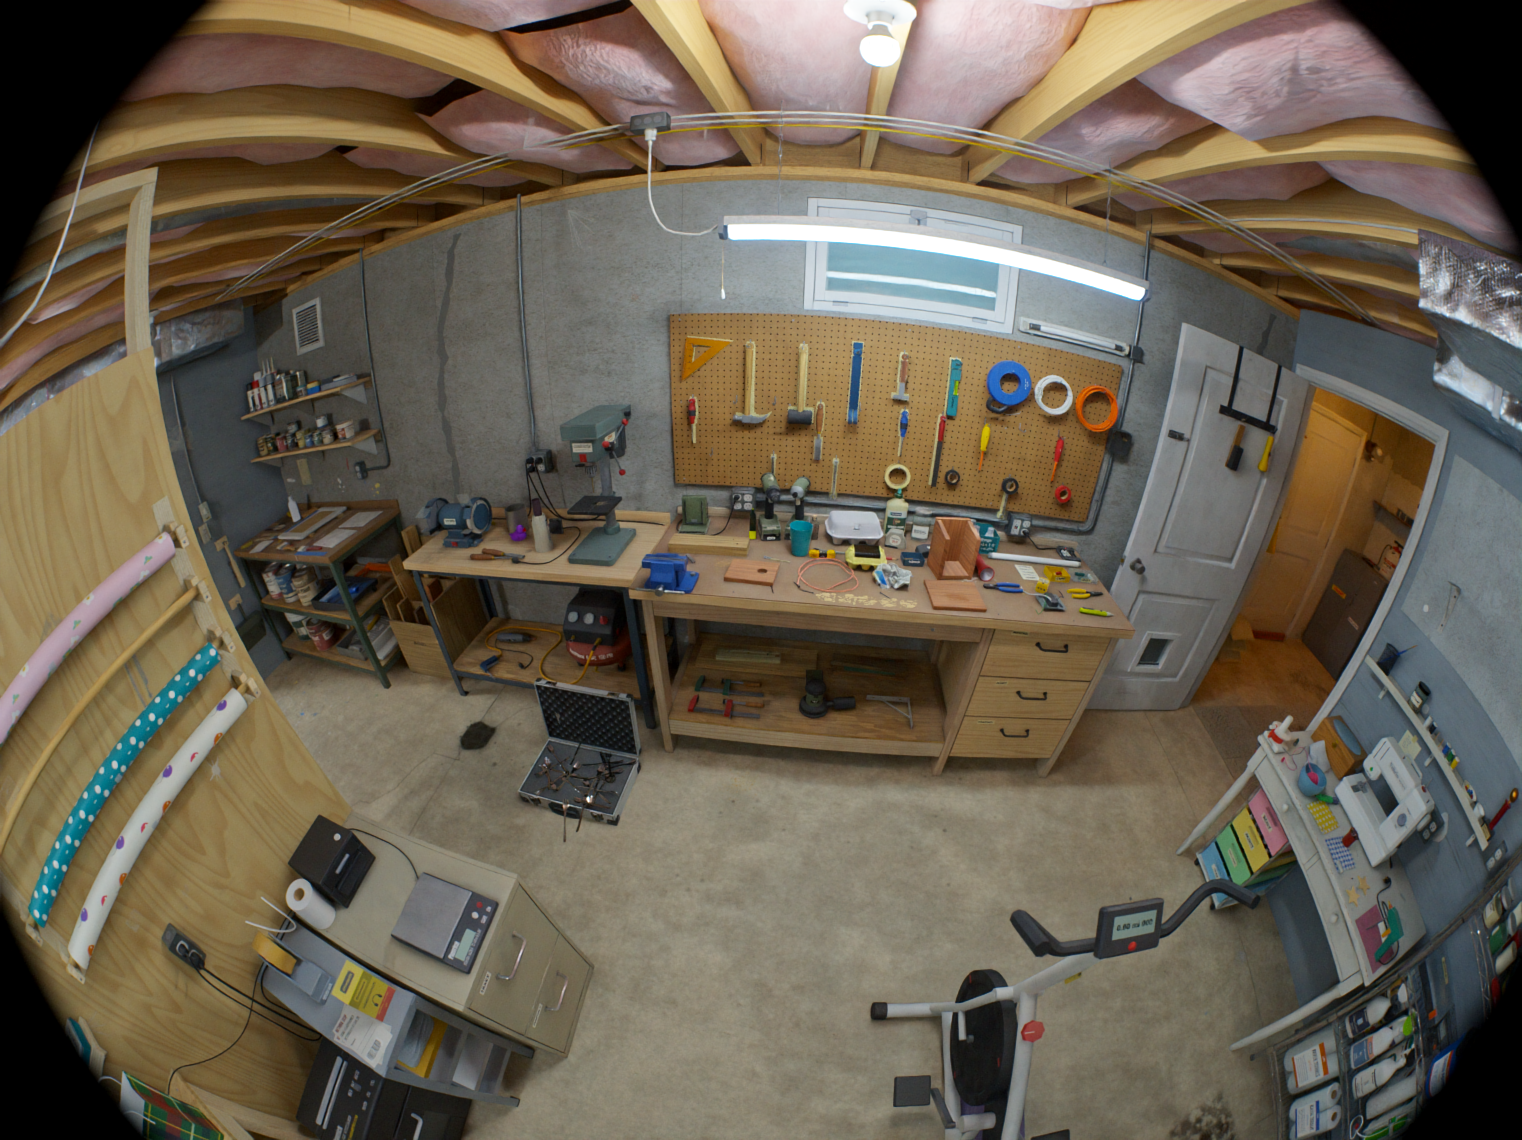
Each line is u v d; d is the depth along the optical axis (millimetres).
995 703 1875
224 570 1935
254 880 630
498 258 1657
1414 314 489
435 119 690
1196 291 1379
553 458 2172
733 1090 1049
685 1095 1022
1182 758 2117
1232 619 2084
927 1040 1178
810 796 2063
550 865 1697
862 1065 1122
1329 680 2530
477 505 1992
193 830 491
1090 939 609
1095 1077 933
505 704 2416
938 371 1782
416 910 807
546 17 404
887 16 396
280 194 605
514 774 2051
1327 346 1123
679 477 2147
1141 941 556
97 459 270
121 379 280
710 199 1514
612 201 1525
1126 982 1217
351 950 697
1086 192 1178
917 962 1430
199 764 511
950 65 673
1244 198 690
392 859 930
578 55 559
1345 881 692
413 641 2399
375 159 793
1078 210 1437
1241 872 1263
